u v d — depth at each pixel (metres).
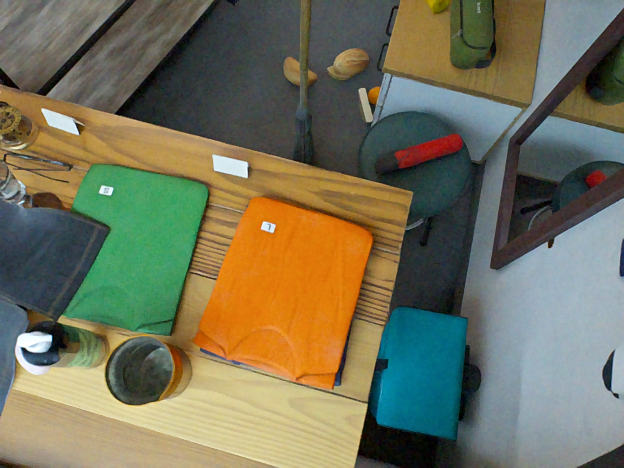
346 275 0.865
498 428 1.053
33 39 1.393
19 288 0.849
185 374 0.788
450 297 1.669
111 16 1.434
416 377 1.144
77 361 0.735
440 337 1.177
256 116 1.867
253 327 0.839
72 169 0.950
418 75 1.407
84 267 0.876
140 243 0.897
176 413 0.816
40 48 1.384
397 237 0.930
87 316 0.857
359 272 0.866
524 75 1.420
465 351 1.224
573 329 0.859
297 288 0.861
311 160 1.816
